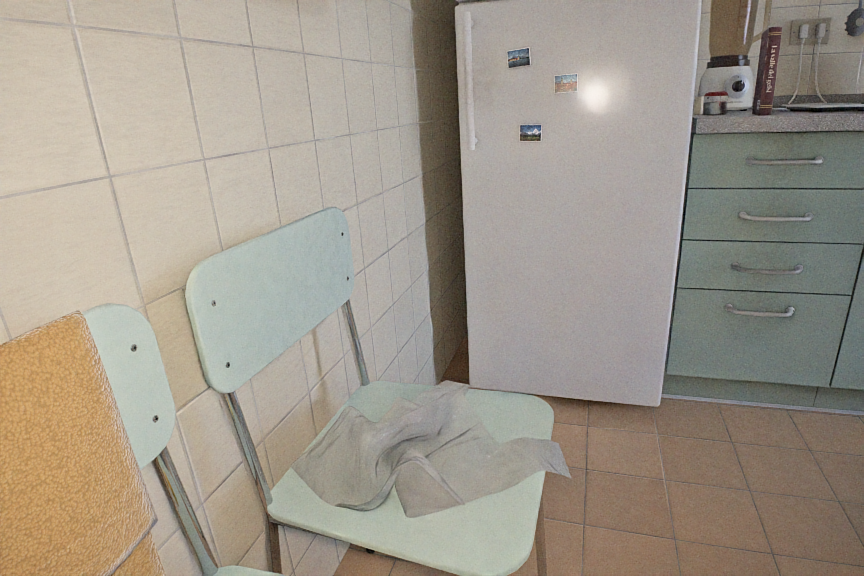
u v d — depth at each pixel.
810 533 1.076
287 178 0.846
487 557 0.562
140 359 0.477
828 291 1.309
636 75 1.217
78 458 0.405
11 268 0.435
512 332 1.570
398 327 1.392
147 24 0.558
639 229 1.344
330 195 0.991
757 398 1.534
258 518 0.811
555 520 1.182
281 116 0.819
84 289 0.506
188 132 0.630
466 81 1.291
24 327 0.449
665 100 1.216
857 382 1.364
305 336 0.928
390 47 1.238
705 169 1.303
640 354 1.466
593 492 1.258
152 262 0.588
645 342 1.448
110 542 0.434
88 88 0.496
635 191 1.313
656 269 1.367
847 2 1.510
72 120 0.482
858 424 1.410
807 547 1.043
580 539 1.124
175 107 0.607
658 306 1.400
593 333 1.488
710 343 1.458
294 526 0.652
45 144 0.458
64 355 0.397
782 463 1.293
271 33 0.780
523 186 1.400
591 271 1.425
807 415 1.473
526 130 1.338
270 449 0.836
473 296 1.567
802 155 1.221
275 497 0.676
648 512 1.181
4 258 0.429
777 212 1.284
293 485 0.696
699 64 1.705
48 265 0.468
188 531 0.537
